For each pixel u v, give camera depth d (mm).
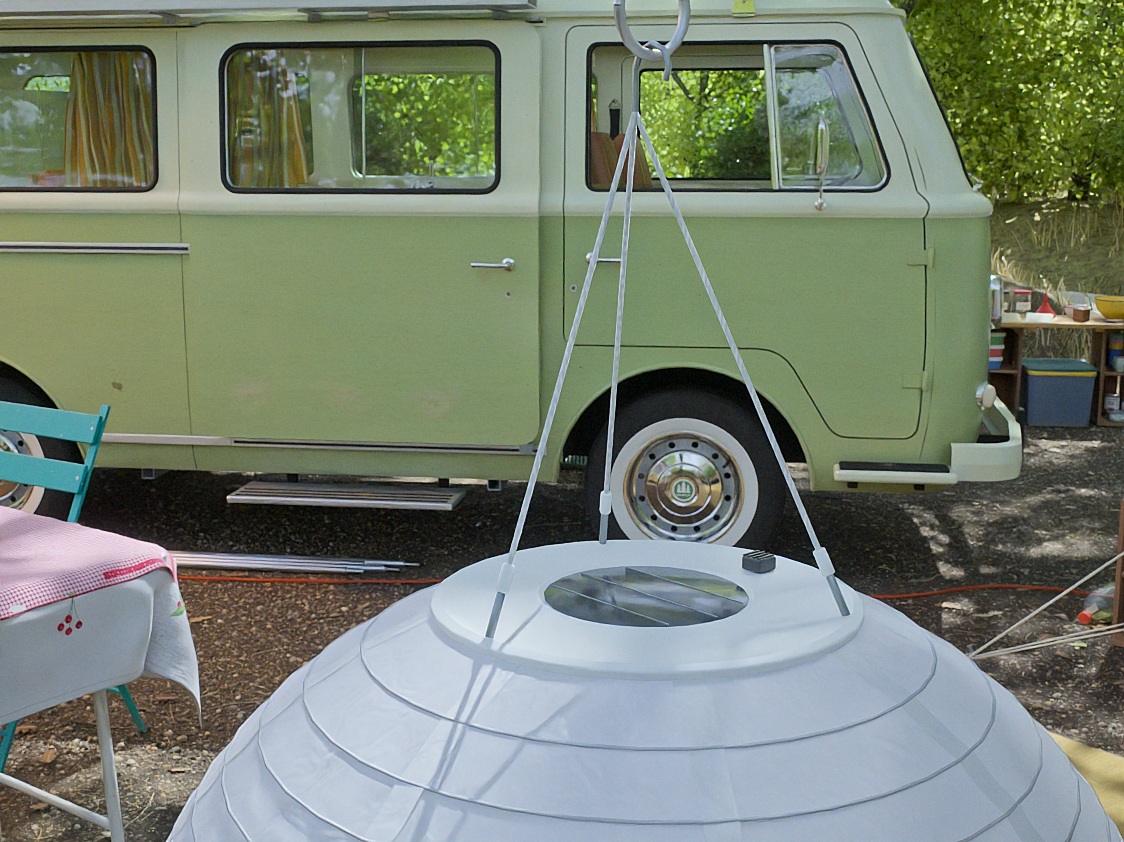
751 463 4630
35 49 4690
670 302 4499
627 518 4730
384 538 5343
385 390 4625
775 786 440
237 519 5627
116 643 2431
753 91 8836
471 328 4544
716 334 4495
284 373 4663
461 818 439
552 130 4482
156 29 4619
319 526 5516
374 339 4597
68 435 3334
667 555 599
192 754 3453
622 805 432
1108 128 15409
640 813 430
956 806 456
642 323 4523
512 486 6158
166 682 3914
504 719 463
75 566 2453
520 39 4407
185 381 4783
